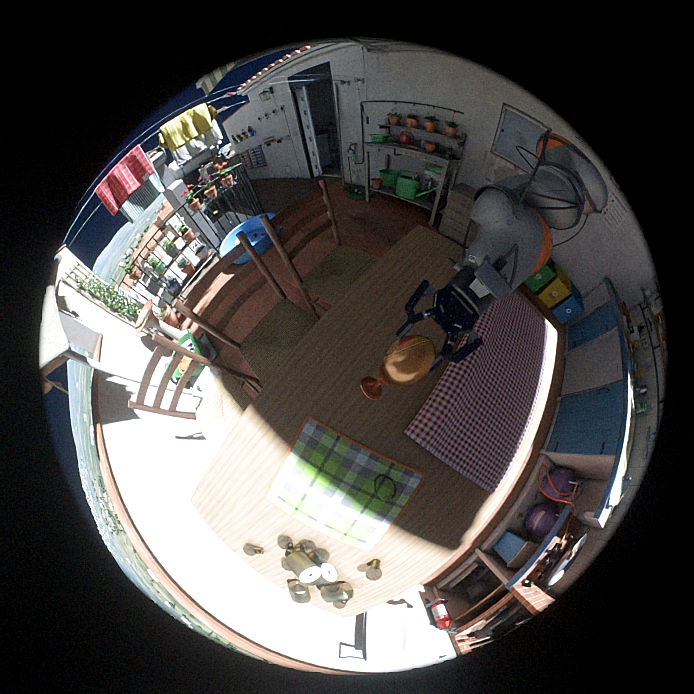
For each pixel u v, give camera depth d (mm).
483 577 448
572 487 371
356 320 496
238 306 710
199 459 768
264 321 858
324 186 610
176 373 1104
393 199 1851
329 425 420
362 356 465
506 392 395
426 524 318
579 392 689
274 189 2326
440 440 364
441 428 359
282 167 2249
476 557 593
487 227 178
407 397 428
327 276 912
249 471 389
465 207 1105
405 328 273
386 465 381
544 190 84
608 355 393
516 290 502
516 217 130
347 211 1781
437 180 1246
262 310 1412
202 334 1387
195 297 497
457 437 377
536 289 1256
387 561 284
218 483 374
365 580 257
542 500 638
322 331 493
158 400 486
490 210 150
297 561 246
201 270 1744
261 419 432
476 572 502
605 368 412
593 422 400
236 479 380
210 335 1395
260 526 332
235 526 325
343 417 424
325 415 428
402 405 423
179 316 1534
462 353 247
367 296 517
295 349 483
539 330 439
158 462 452
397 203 1810
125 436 327
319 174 2350
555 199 73
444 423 362
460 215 1218
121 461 218
